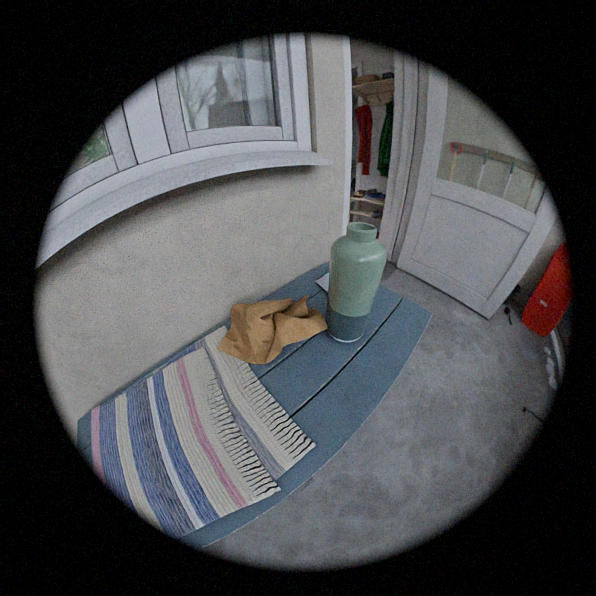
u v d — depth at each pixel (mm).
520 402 412
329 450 198
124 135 111
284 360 321
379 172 1458
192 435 200
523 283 823
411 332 343
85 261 148
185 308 340
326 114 288
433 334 840
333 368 302
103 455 126
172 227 242
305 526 292
